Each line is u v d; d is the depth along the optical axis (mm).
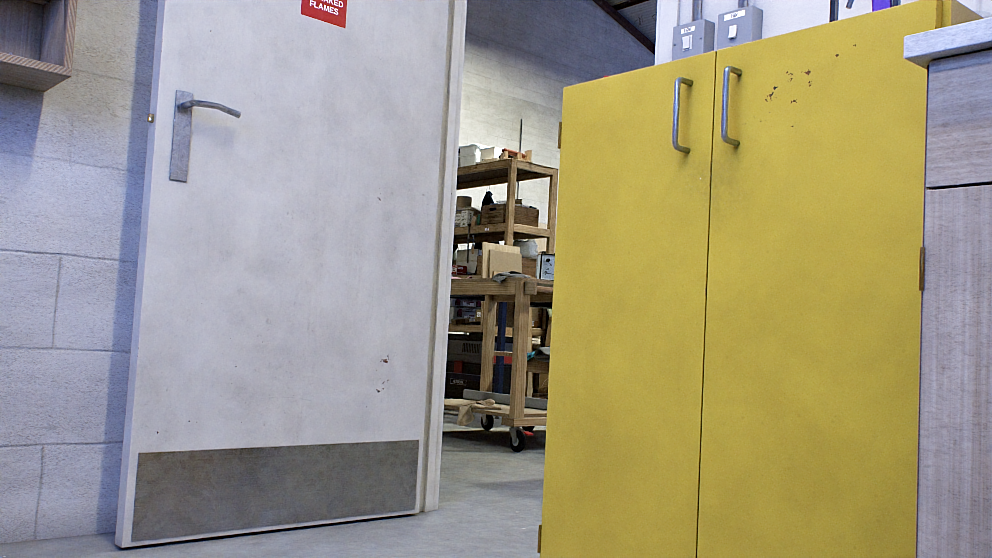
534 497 3075
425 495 2728
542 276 4511
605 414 1551
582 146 1646
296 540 2272
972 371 989
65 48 2006
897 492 1169
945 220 1023
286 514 2362
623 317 1539
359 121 2530
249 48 2306
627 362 1524
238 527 2271
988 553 962
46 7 2150
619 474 1517
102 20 2261
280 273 2359
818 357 1265
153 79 2174
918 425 1045
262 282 2324
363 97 2540
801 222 1302
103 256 2254
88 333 2229
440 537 2390
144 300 2119
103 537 2203
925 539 1011
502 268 8149
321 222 2444
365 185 2542
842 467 1226
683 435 1426
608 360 1556
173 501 2160
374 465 2551
